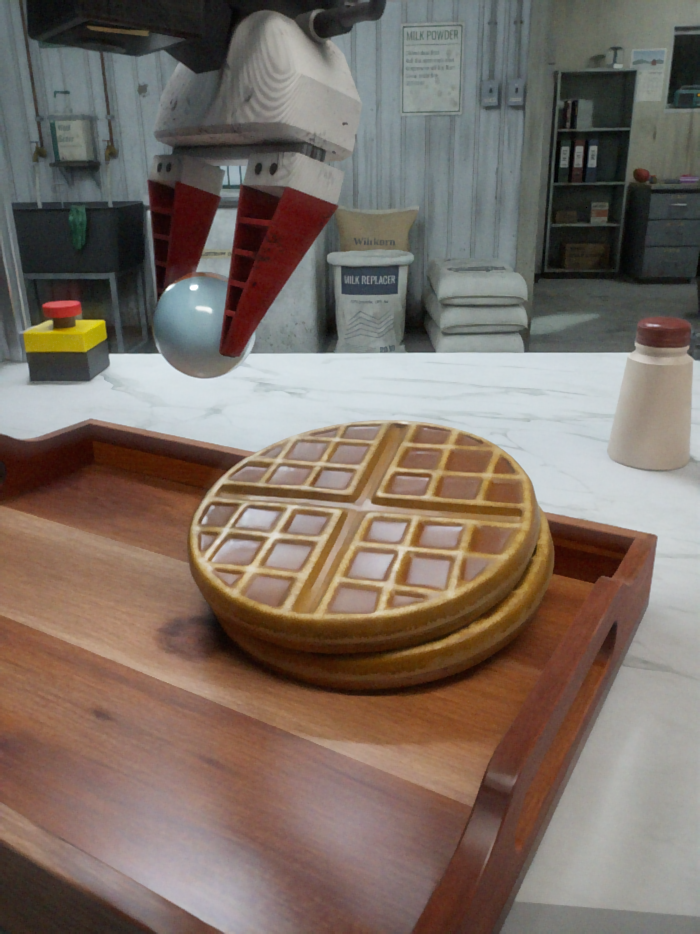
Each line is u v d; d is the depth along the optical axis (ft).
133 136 13.200
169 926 0.670
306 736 1.042
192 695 1.126
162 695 1.127
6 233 3.031
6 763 1.004
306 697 1.118
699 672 1.219
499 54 12.331
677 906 0.845
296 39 0.952
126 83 12.910
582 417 2.382
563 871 0.888
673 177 21.482
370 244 12.563
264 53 0.956
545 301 18.580
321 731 1.051
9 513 1.720
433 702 1.103
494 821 0.744
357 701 1.108
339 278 11.595
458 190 13.105
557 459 2.064
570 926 0.817
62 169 13.485
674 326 1.890
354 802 0.934
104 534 1.616
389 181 13.139
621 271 22.483
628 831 0.938
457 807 0.925
